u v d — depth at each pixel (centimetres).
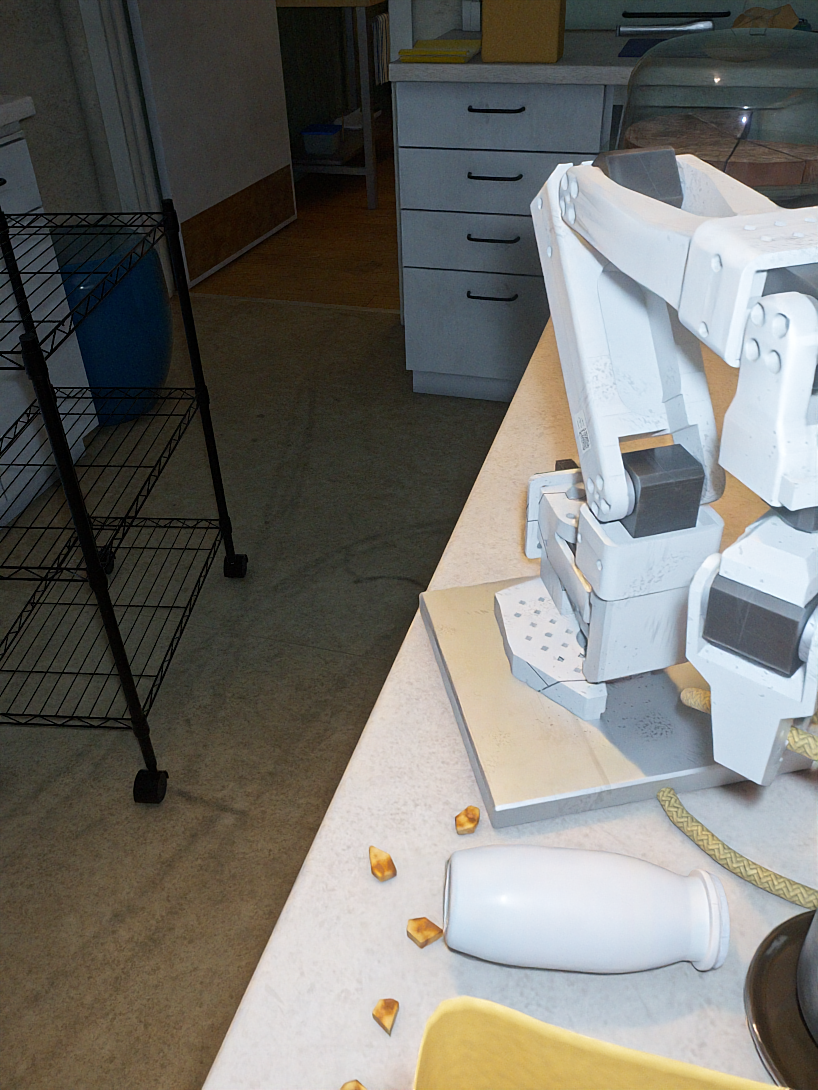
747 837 40.6
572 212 35.4
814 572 26.2
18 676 181.2
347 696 173.6
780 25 199.2
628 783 41.3
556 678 44.6
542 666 45.4
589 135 214.7
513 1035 18.3
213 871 143.8
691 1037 33.7
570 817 41.8
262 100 375.0
